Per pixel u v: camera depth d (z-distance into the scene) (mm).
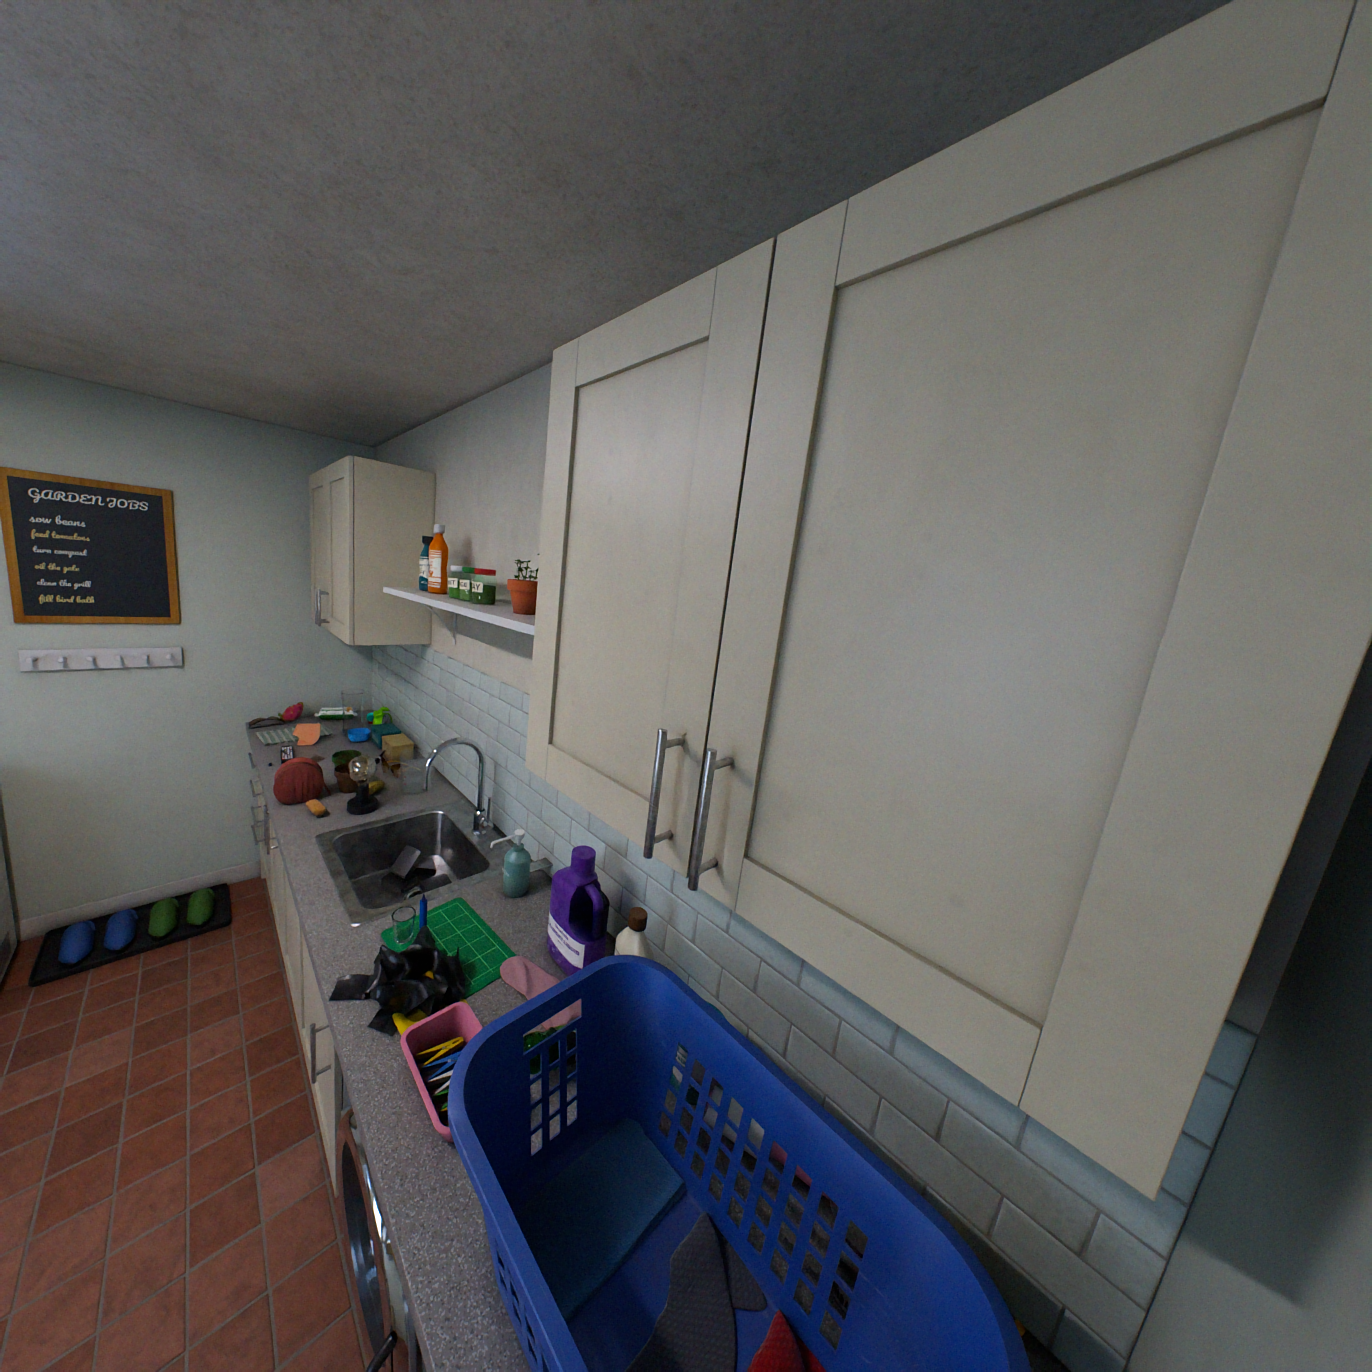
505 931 1229
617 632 697
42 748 2052
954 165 367
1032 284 342
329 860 1436
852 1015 777
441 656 2020
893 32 489
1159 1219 530
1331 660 254
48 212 901
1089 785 332
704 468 557
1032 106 332
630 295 987
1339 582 252
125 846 2291
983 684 374
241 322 1278
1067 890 343
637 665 669
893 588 419
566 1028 763
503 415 1553
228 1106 1576
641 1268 648
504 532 1584
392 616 1994
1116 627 319
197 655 2323
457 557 1874
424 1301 604
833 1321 620
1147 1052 312
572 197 744
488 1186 509
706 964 1004
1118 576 317
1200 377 288
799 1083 854
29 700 2001
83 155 754
